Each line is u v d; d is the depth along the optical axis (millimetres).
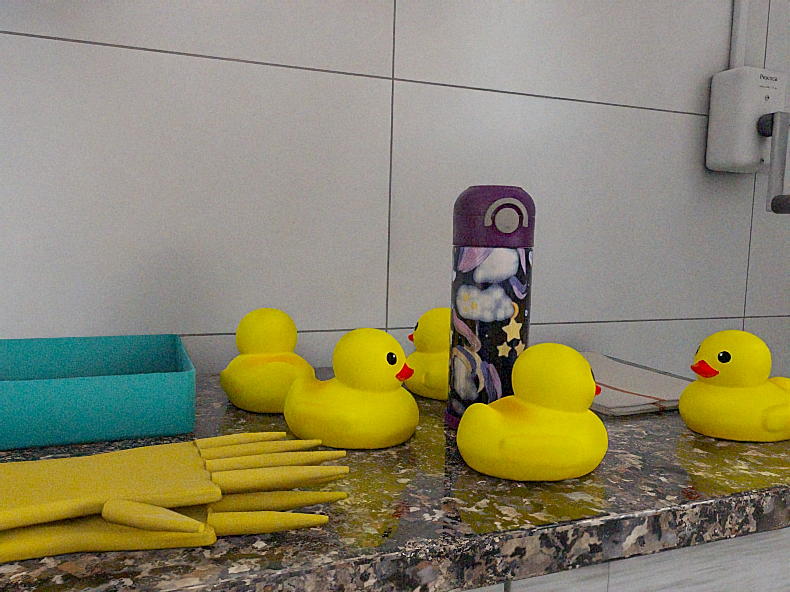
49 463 388
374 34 774
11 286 663
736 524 422
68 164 671
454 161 828
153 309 714
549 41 861
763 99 924
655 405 615
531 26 849
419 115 805
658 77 932
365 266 799
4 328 664
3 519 312
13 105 648
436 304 839
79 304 687
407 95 797
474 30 821
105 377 481
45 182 665
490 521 371
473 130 834
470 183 840
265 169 743
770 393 527
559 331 913
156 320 717
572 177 895
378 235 801
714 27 959
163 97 697
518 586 382
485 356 524
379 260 805
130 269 702
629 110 919
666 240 966
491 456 426
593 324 933
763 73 920
